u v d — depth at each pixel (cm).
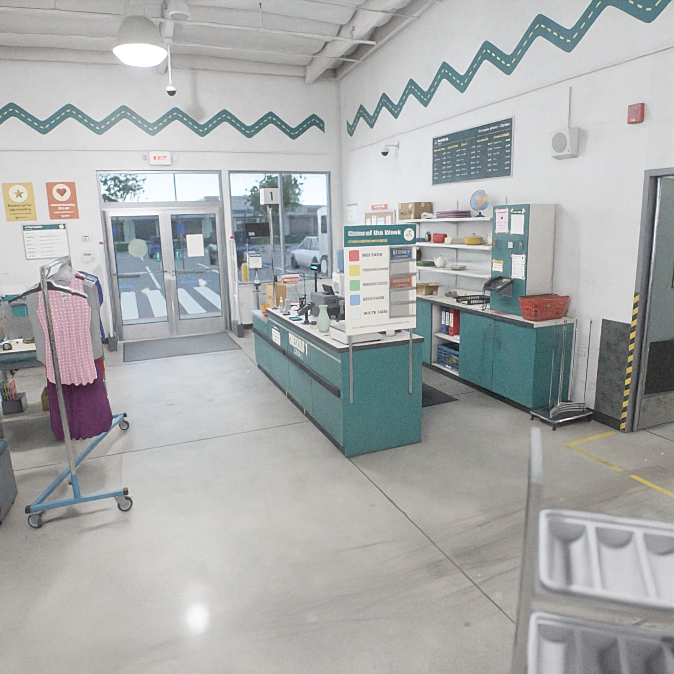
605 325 435.8
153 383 604.7
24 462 400.4
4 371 483.0
